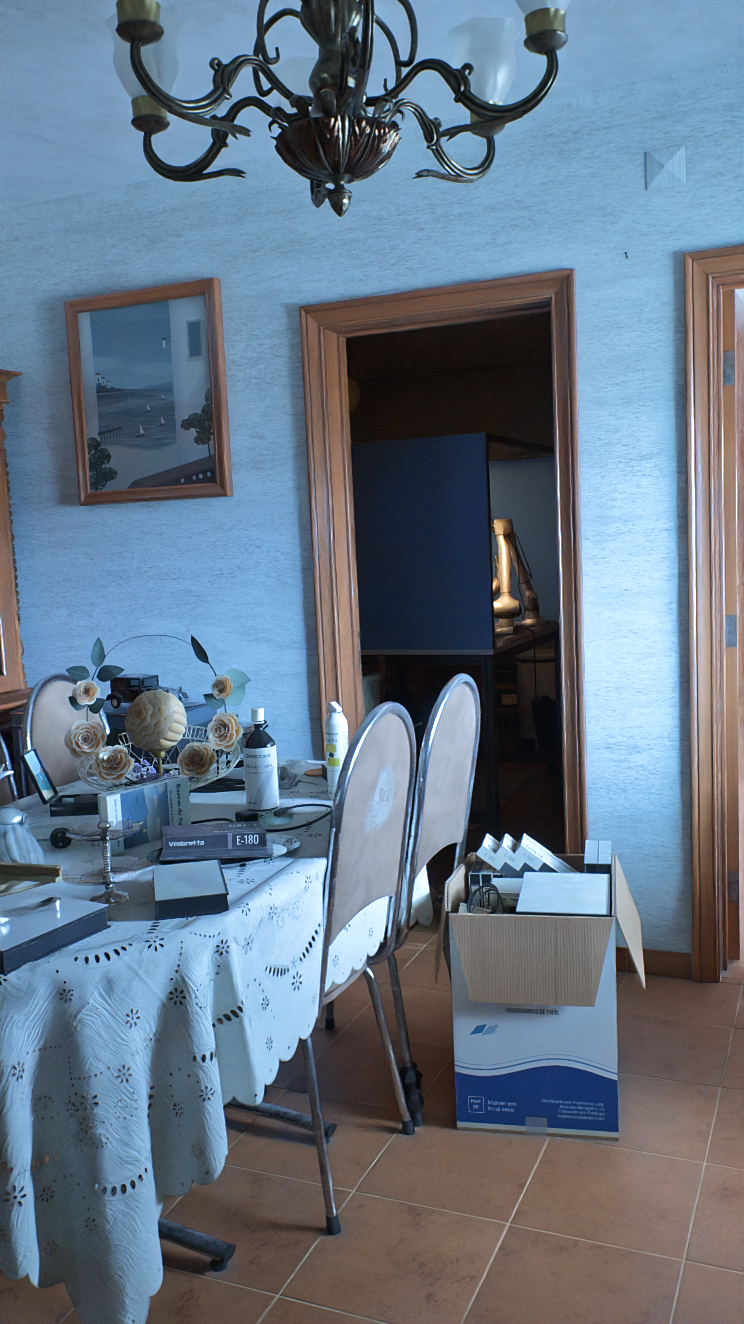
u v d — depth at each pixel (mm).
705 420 3031
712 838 3169
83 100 2887
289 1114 2489
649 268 3048
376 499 4397
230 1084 1792
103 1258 1613
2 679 3832
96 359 3760
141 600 3842
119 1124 1618
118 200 3652
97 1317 1626
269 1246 2111
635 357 3093
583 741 3268
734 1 2503
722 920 3287
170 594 3792
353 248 3376
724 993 3146
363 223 3353
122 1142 1619
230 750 2554
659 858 3247
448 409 8024
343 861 2088
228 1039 1778
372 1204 2228
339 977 2181
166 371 3659
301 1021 1967
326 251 3411
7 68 2676
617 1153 2369
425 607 4373
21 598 4046
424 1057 2844
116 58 2021
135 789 2173
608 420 3144
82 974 1589
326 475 3496
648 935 3289
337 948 2165
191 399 3636
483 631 4290
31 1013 1575
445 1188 2271
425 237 3284
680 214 2999
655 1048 2835
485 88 2122
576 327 3140
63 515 3926
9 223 3837
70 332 3774
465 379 7947
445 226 3256
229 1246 2051
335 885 2065
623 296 3084
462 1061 2468
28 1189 1569
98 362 3759
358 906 2197
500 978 2402
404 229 3306
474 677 6444
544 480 5366
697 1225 2115
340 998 3233
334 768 2483
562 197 3115
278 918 1896
